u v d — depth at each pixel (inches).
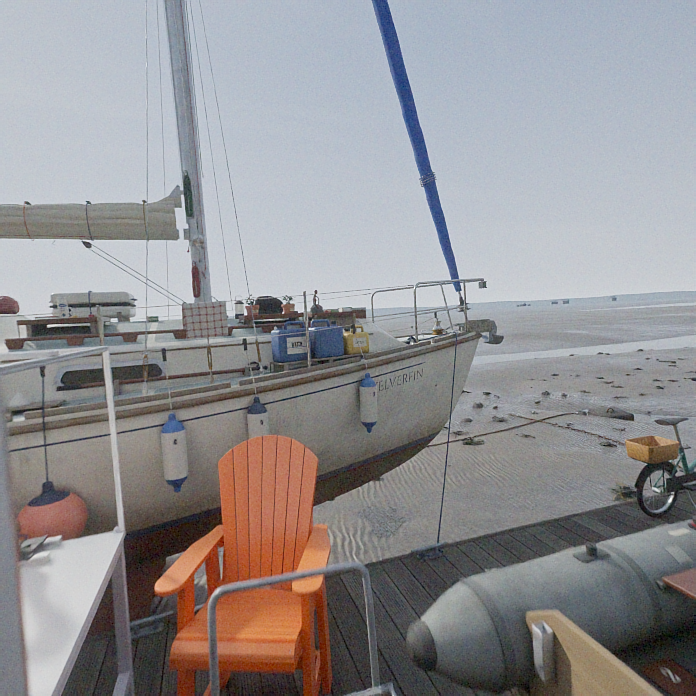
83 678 86.84
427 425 187.00
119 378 124.44
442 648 61.08
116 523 115.71
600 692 51.25
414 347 164.30
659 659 68.42
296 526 80.00
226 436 121.46
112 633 98.54
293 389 130.53
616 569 70.31
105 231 151.08
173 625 99.43
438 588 106.31
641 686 46.28
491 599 63.84
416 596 103.86
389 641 90.38
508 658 59.85
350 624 95.87
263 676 83.77
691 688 62.92
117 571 74.74
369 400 142.80
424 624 63.46
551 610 63.95
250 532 81.18
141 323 147.43
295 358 135.60
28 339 120.93
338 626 95.59
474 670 60.17
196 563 72.17
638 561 72.04
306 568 68.61
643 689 46.07
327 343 142.14
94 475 107.92
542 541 125.23
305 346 137.45
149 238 156.77
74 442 104.85
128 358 125.49
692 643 71.34
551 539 125.90
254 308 150.74
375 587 108.05
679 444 137.40
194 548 77.01
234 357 137.28
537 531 130.63
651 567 71.46
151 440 111.82
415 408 173.84
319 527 81.60
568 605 64.88
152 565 139.91
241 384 121.99
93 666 89.59
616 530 129.45
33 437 101.74
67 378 120.20
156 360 127.81
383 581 110.25
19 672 37.76
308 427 136.94
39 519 94.96
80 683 85.72
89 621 56.51
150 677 85.62
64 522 96.88
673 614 69.26
